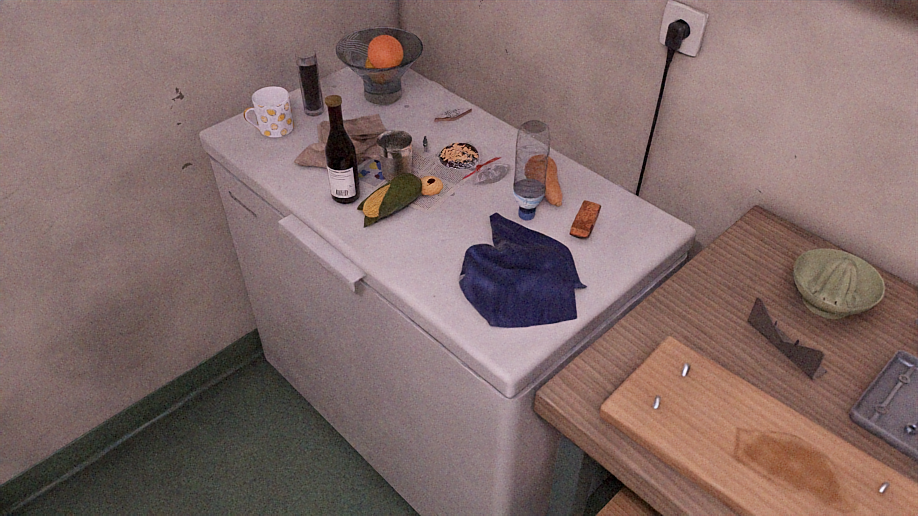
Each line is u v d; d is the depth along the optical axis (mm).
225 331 2181
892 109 1212
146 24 1557
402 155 1520
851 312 1212
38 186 1570
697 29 1383
